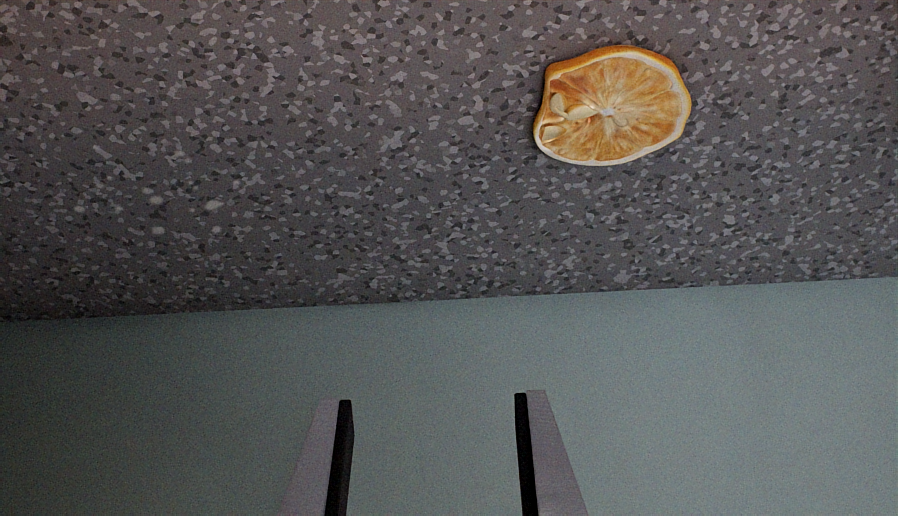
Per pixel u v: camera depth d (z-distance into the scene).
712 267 0.449
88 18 0.341
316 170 0.396
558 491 0.187
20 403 0.439
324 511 0.188
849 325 0.456
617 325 0.456
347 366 0.447
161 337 0.455
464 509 0.413
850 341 0.451
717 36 0.360
